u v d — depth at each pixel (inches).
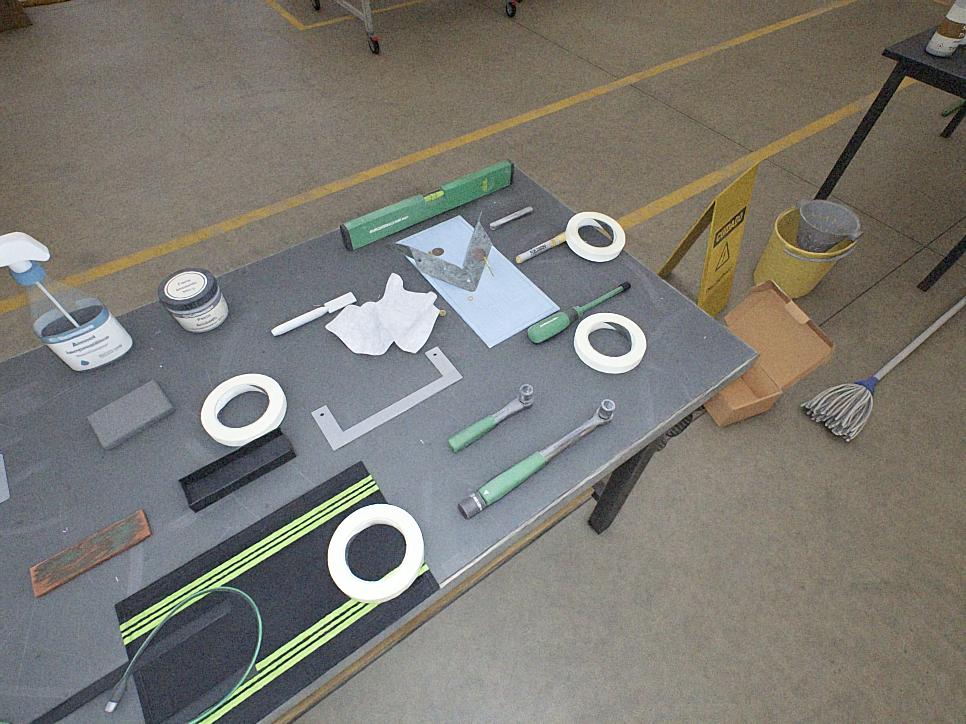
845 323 81.42
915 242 93.81
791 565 58.69
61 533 26.03
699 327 35.21
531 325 35.05
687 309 36.21
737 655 53.12
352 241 38.74
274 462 27.90
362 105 120.44
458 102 122.11
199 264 86.95
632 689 51.15
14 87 122.68
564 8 158.91
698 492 63.83
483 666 52.12
